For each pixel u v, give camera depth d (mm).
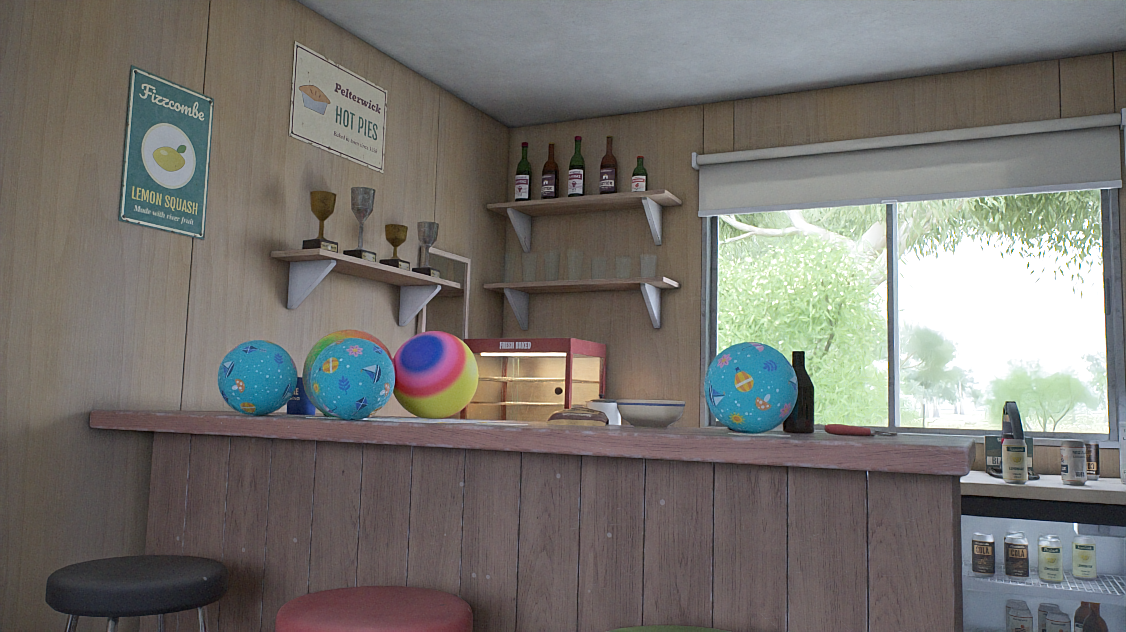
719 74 3466
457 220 3779
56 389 2141
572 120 4075
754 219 20616
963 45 3130
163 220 2426
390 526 1987
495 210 4000
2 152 2035
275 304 2804
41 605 2096
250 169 2720
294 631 1432
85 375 2210
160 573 1758
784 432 1895
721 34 3095
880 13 2898
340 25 3109
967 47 3146
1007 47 3137
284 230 2847
